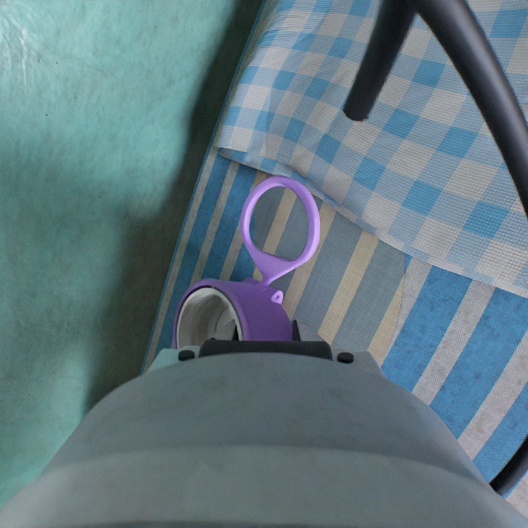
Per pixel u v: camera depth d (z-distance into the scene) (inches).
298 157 7.82
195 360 2.27
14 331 11.22
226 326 6.94
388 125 6.42
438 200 5.66
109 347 14.56
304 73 7.95
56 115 9.47
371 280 6.76
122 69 10.17
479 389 5.20
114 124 10.87
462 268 5.55
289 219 8.29
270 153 8.43
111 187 11.81
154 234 13.90
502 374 4.97
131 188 12.36
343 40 7.23
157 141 12.21
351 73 7.06
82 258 12.15
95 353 14.17
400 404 1.99
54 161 10.05
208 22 11.28
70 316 12.67
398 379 6.22
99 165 11.16
